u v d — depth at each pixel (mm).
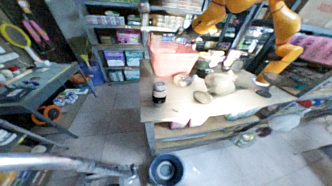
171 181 848
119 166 754
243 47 2063
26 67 973
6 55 791
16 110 649
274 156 1104
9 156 143
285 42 536
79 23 1483
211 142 1130
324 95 727
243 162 1039
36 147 782
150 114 432
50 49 1296
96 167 281
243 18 1763
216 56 904
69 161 203
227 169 977
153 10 1554
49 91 848
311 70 768
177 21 1545
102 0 1139
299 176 940
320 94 701
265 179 913
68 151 999
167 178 860
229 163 1026
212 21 339
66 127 1010
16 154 151
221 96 577
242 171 966
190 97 549
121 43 1675
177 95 556
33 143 975
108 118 1404
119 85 2108
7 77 805
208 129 715
